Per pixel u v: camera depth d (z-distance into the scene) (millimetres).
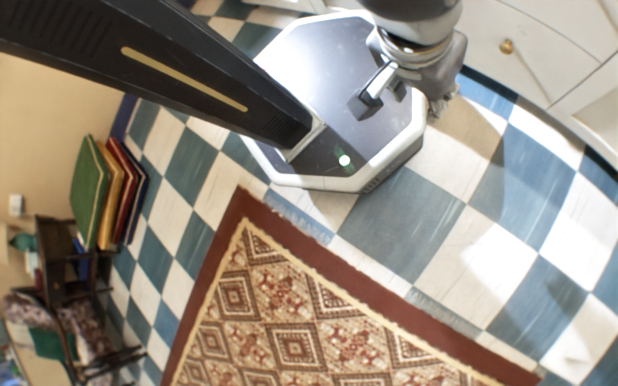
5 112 593
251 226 912
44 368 1151
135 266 1237
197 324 1009
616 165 378
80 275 1167
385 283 725
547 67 364
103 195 948
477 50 499
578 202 500
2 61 461
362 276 749
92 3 112
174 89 246
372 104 212
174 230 1090
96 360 889
